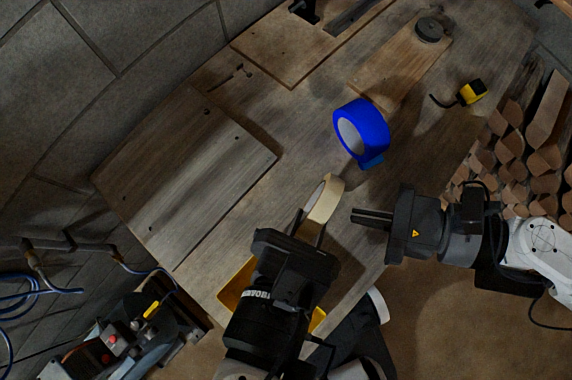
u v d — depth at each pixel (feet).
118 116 1.701
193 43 1.775
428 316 4.273
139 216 1.712
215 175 1.770
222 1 1.668
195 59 1.916
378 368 2.262
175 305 4.085
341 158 1.859
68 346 3.419
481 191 0.860
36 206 1.543
